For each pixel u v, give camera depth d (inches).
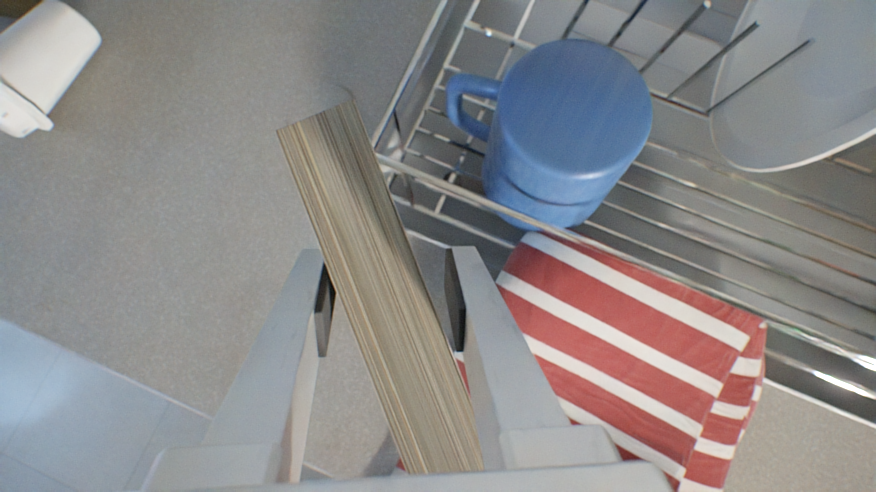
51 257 14.38
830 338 10.04
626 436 12.45
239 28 15.88
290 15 15.96
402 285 5.27
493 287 5.20
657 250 13.01
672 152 13.56
